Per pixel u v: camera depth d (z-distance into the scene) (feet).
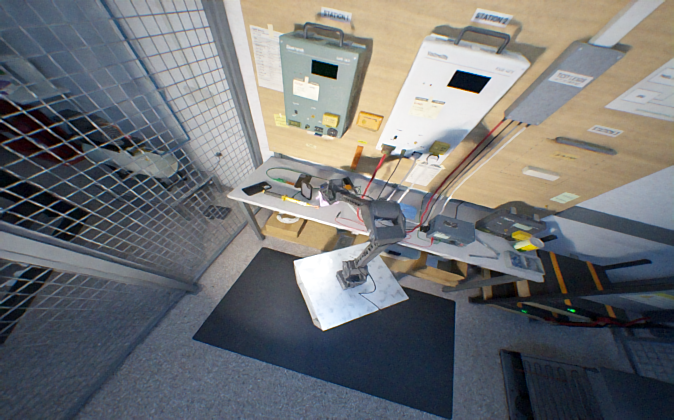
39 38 3.648
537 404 3.812
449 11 1.947
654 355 5.365
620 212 3.667
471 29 1.792
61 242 2.125
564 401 3.405
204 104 3.868
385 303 2.895
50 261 2.112
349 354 4.510
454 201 4.549
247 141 4.260
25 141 6.565
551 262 4.475
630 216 3.686
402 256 5.052
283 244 5.985
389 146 2.902
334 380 4.199
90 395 3.410
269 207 3.693
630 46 1.847
